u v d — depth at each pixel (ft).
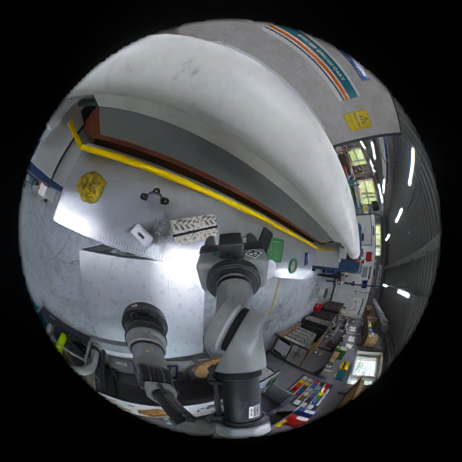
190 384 2.764
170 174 1.164
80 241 2.216
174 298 1.395
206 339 0.267
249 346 0.226
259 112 0.251
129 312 0.950
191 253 1.441
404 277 4.242
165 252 1.282
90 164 0.752
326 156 0.356
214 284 0.505
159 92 0.184
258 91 0.198
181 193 1.395
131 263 1.156
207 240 0.778
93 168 0.787
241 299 0.372
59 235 1.603
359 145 22.043
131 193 1.087
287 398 1.480
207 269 0.525
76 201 0.690
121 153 0.974
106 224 0.932
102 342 0.462
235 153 0.933
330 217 0.700
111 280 0.992
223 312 0.305
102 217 0.905
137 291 1.156
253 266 0.500
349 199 0.566
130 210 1.086
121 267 1.084
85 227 0.778
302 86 2.132
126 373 1.542
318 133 0.300
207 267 0.524
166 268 1.379
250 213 1.716
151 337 0.753
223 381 0.175
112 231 0.971
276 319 7.001
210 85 0.181
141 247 1.142
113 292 0.982
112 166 0.932
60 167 0.363
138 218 1.135
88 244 2.408
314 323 8.187
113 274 1.017
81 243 2.238
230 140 0.775
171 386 0.336
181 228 1.327
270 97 0.212
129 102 0.391
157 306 1.264
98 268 0.912
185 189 1.421
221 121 0.302
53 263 1.258
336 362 3.422
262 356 0.223
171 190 1.332
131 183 1.080
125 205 1.054
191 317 1.485
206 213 1.559
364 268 12.285
